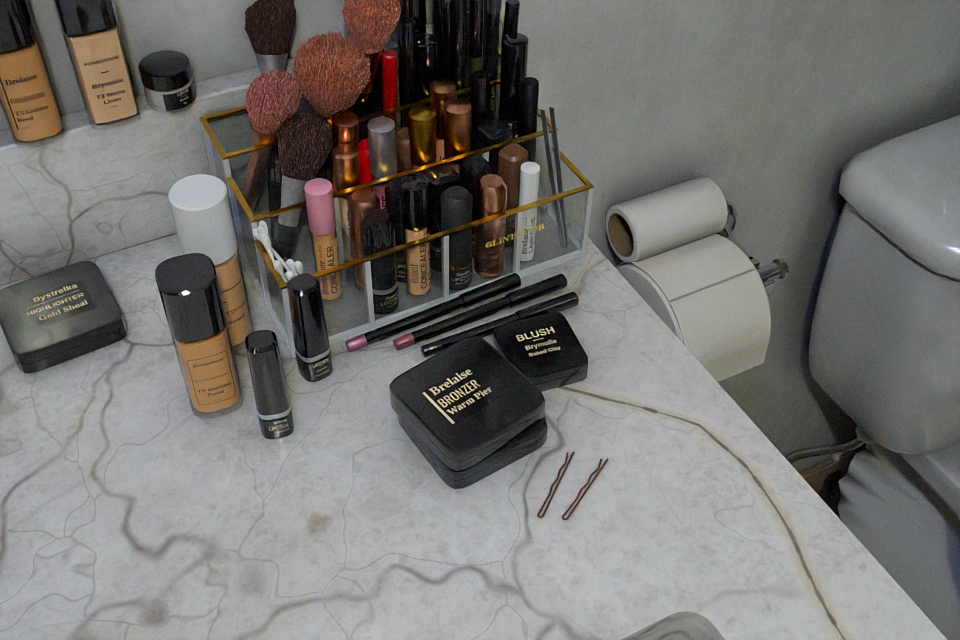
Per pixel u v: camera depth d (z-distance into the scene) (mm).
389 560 554
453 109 662
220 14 668
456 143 677
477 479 588
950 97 1124
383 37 645
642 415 627
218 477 590
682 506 581
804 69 978
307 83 632
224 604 535
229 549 557
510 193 692
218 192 584
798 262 1195
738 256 957
